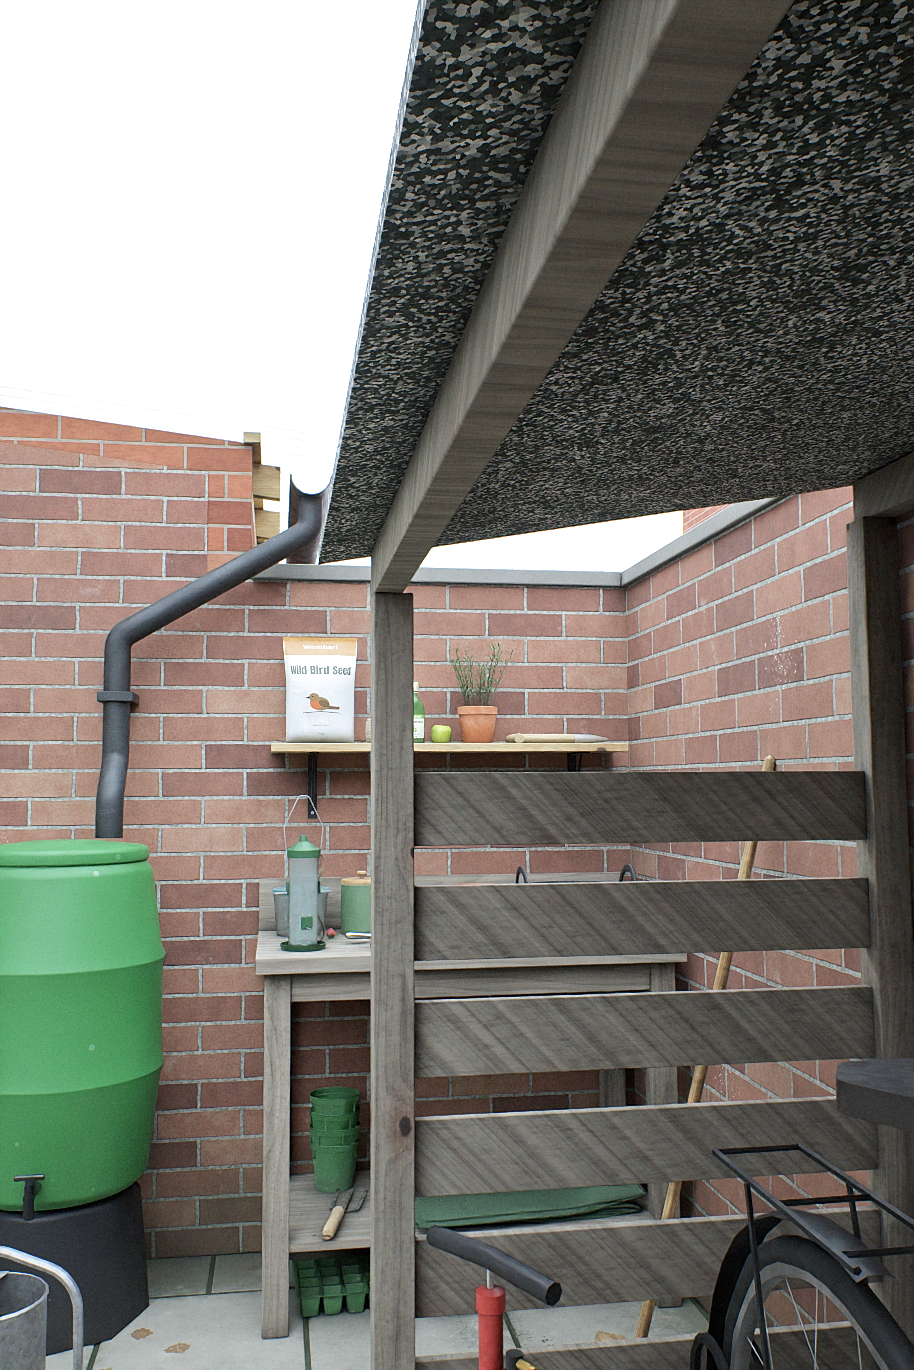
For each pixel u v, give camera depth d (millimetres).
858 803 1835
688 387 1188
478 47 548
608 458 1441
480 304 828
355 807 3178
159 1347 2530
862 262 921
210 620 3160
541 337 742
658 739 3053
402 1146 1661
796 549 2249
